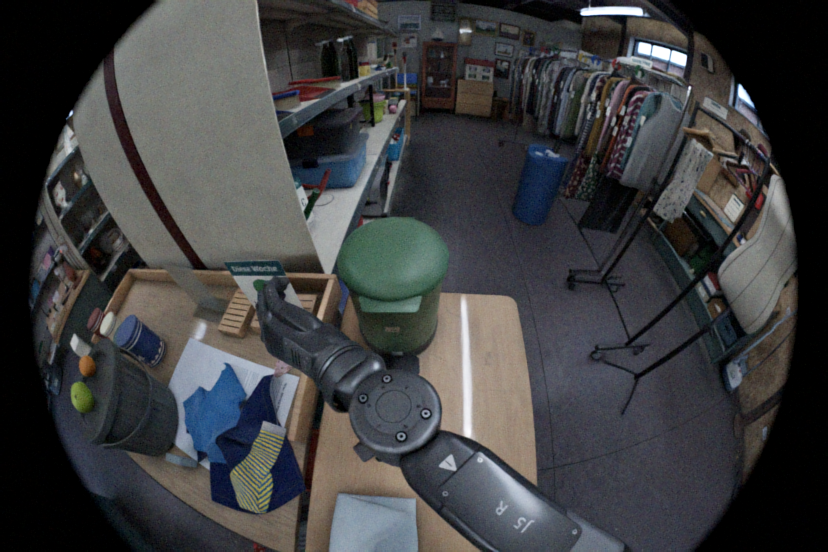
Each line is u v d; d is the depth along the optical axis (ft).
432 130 12.006
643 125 2.401
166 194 1.409
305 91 2.702
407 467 0.439
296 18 2.159
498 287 5.289
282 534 0.921
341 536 0.851
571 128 4.763
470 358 1.723
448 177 8.327
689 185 2.113
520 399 1.518
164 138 1.010
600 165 4.195
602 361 4.099
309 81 2.746
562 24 10.085
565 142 5.490
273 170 1.373
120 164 1.024
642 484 2.366
